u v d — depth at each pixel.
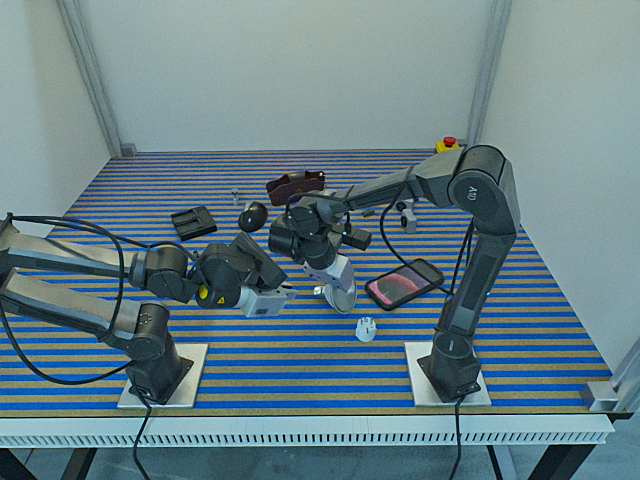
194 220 1.163
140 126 1.474
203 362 0.818
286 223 0.730
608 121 0.799
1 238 0.575
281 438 0.731
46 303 0.631
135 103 1.424
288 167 1.429
